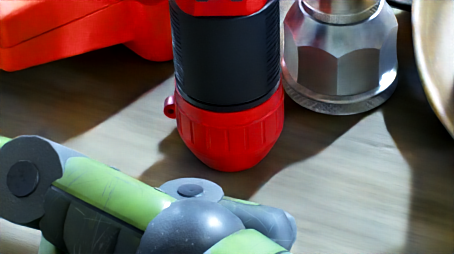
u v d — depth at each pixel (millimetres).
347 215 488
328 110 531
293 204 494
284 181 503
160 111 538
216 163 496
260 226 278
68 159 248
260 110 481
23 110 541
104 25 545
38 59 534
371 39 515
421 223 484
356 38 513
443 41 554
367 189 498
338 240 479
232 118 478
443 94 522
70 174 245
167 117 535
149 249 234
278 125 494
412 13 549
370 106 532
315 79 526
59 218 244
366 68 522
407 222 484
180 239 232
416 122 526
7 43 521
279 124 495
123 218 239
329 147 517
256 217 279
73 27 536
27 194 247
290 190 500
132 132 528
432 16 559
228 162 493
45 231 247
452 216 486
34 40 528
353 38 513
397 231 481
